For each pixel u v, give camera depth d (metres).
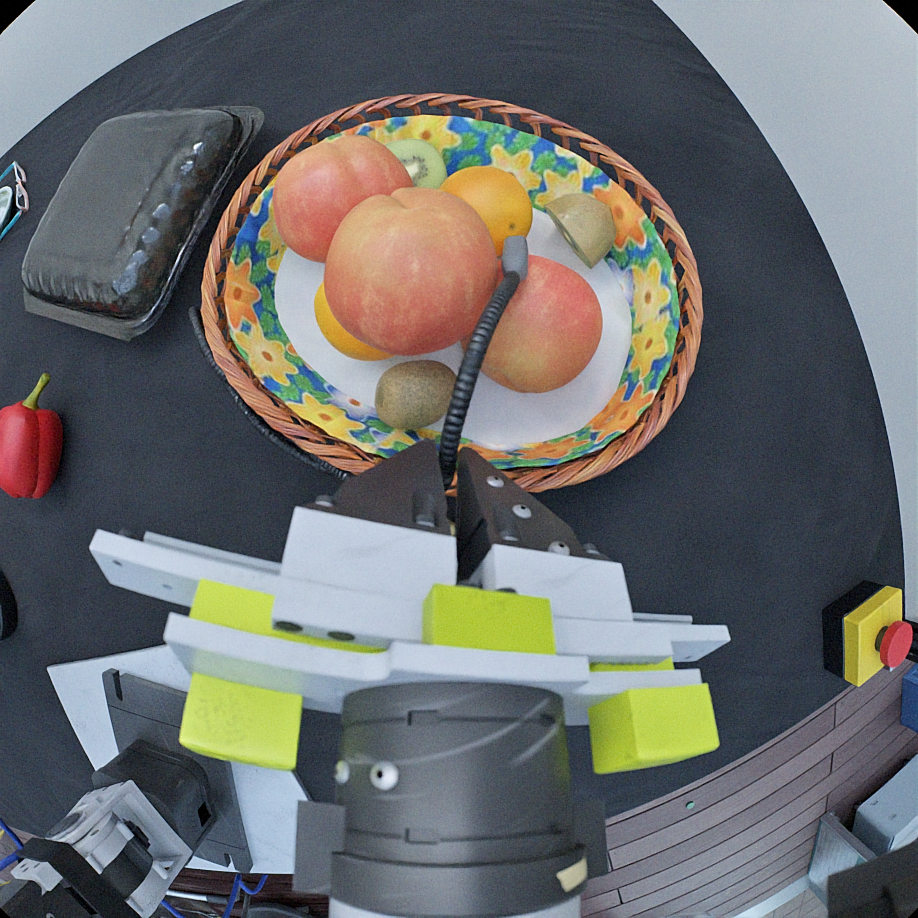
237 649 0.084
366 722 0.089
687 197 0.321
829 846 1.035
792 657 0.317
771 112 0.292
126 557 0.095
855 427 0.319
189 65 0.321
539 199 0.299
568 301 0.224
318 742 0.314
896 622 0.247
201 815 0.287
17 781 0.310
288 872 0.302
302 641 0.099
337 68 0.321
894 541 0.318
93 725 0.303
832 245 0.311
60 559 0.315
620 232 0.279
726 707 0.316
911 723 1.085
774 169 0.322
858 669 0.264
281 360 0.285
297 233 0.218
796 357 0.319
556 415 0.303
